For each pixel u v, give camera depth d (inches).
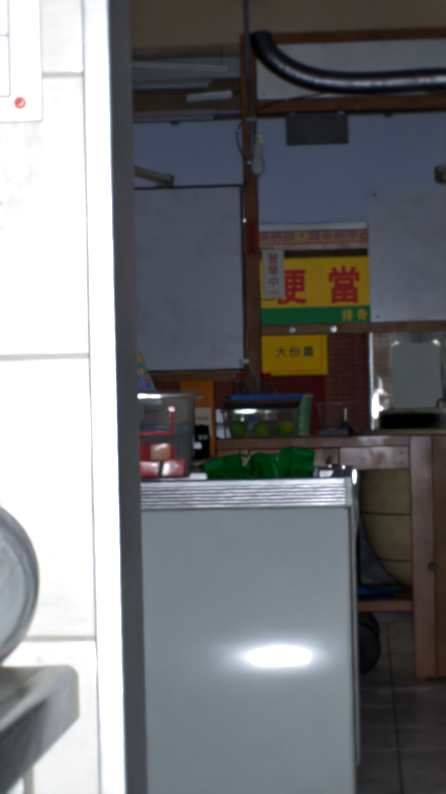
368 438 275.43
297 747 164.72
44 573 54.01
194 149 475.75
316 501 164.60
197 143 473.82
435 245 309.34
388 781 198.54
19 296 54.14
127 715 54.22
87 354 54.06
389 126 467.03
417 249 309.56
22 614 51.46
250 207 309.26
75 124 54.06
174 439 259.25
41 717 46.95
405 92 305.35
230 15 324.22
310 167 481.95
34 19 53.84
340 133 310.65
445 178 475.38
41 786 53.97
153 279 312.83
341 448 276.31
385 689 265.76
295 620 164.83
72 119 54.07
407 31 308.03
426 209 309.50
